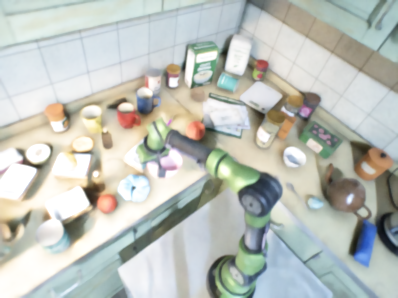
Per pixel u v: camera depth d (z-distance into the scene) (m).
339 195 0.993
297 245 1.099
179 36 1.289
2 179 0.859
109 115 1.176
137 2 0.680
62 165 0.953
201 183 1.131
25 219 0.840
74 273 0.873
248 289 0.766
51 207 0.836
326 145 1.186
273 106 1.403
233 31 1.548
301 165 1.107
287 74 1.456
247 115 1.324
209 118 1.260
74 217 0.844
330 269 1.017
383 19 0.767
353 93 1.229
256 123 1.299
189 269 0.923
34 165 0.964
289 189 1.085
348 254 0.948
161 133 0.658
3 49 0.821
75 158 0.927
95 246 0.825
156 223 1.095
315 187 1.113
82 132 1.093
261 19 1.426
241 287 0.756
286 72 1.455
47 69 0.958
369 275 0.911
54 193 0.910
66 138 1.061
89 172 0.984
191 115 1.260
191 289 0.884
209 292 0.867
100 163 1.016
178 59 1.396
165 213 1.086
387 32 0.774
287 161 1.110
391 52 0.788
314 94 1.316
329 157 1.237
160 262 0.921
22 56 0.872
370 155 1.121
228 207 1.100
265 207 0.504
